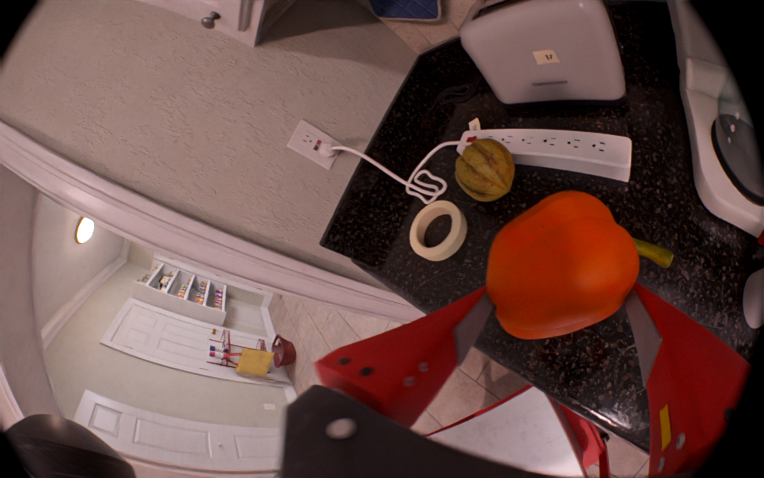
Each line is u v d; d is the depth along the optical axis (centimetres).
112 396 83.7
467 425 35.0
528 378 21.1
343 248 57.1
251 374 215.0
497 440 29.1
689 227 8.7
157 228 35.0
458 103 48.5
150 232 34.5
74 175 21.3
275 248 50.5
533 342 22.3
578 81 19.6
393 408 5.9
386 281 47.4
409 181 52.2
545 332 9.0
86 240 128.8
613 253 5.8
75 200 23.0
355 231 57.5
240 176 42.7
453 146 45.4
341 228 55.4
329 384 8.1
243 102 38.4
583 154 20.5
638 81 13.8
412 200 49.9
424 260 41.5
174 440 87.7
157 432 83.9
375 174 56.0
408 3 34.3
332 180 53.1
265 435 139.4
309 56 41.4
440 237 40.4
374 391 6.0
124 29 17.4
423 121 56.0
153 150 31.8
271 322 346.7
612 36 9.9
